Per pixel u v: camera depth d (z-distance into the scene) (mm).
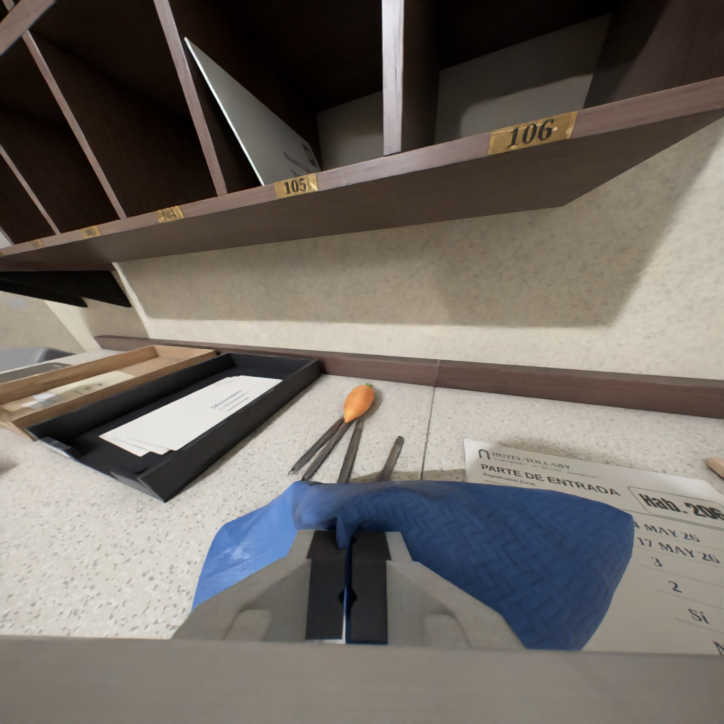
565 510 69
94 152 225
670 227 254
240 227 279
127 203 252
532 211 284
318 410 376
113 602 161
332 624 51
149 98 258
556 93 228
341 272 410
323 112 295
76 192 314
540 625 51
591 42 207
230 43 186
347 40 207
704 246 253
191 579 171
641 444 271
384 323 434
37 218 376
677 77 123
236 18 185
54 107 264
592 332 330
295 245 412
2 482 269
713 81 100
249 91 207
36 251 363
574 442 279
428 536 67
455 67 240
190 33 160
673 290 279
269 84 225
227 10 179
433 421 333
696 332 293
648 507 200
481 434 301
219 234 314
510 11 191
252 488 243
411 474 248
